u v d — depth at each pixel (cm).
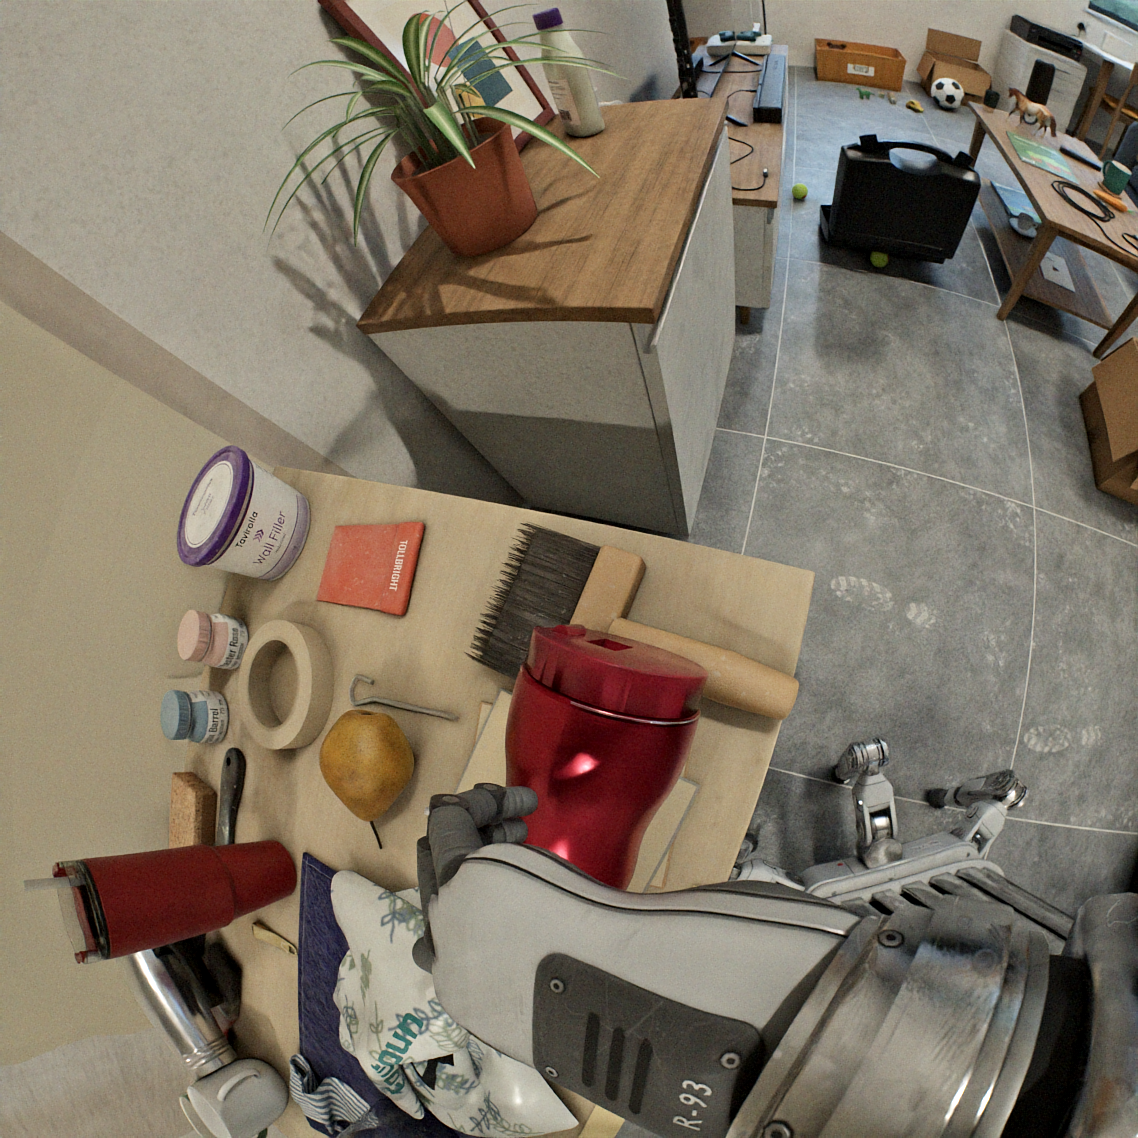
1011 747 70.1
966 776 72.3
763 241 83.6
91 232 17.0
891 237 93.3
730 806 22.6
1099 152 89.8
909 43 118.1
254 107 23.7
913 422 96.5
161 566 33.9
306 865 28.2
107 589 28.4
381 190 44.1
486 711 27.9
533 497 99.8
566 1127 16.5
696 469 82.4
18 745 19.0
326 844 28.7
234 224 29.6
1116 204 45.1
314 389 47.7
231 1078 17.3
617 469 71.9
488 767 26.6
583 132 48.6
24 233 11.4
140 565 31.5
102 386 23.6
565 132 52.0
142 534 31.2
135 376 26.8
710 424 88.7
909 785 76.3
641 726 15.8
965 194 67.7
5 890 13.8
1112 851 50.5
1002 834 65.0
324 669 31.6
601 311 37.2
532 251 42.1
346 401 53.1
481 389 58.6
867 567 91.9
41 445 19.6
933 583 86.0
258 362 39.3
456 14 33.0
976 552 84.1
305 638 31.6
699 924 5.6
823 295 114.0
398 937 21.9
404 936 22.0
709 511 106.3
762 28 153.6
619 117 49.9
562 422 61.8
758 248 86.1
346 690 31.8
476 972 6.5
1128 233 44.3
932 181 69.4
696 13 55.5
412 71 23.5
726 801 22.7
